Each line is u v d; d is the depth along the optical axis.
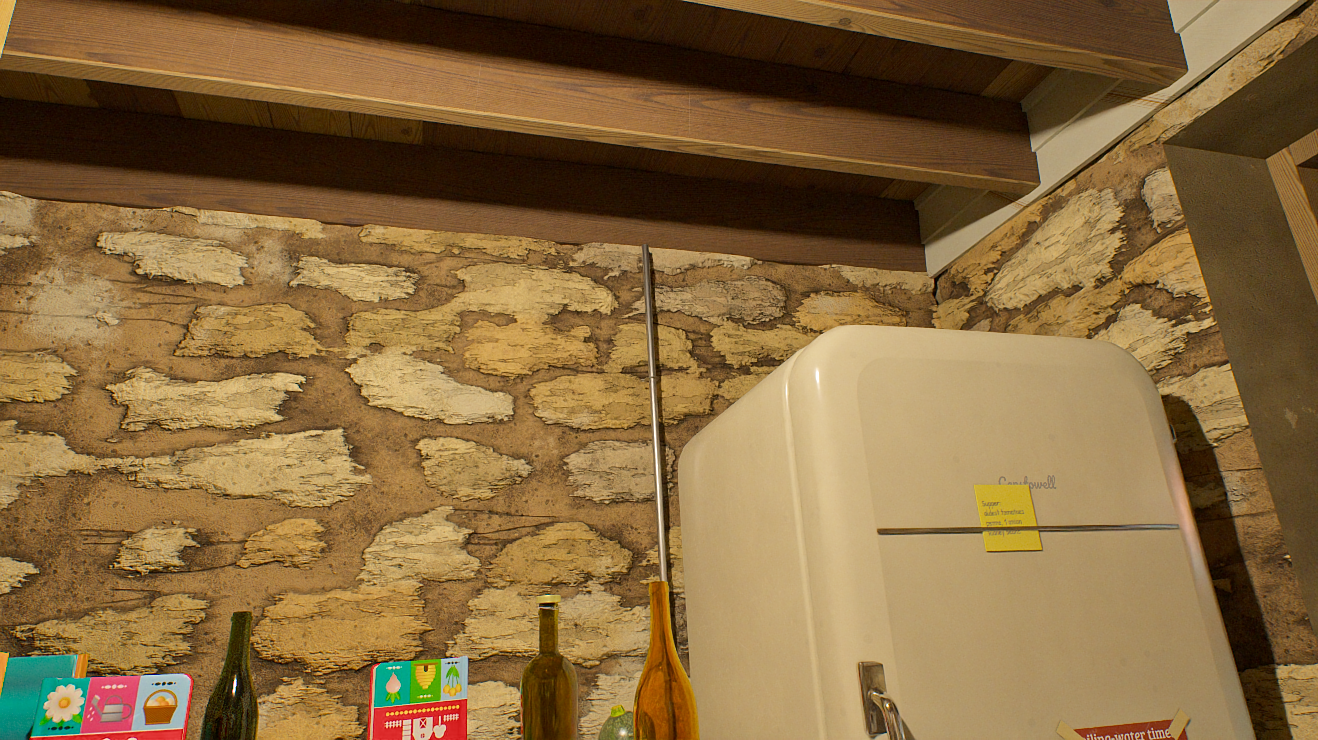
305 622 1.582
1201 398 1.504
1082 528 1.259
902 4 1.381
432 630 1.666
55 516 1.544
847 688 1.095
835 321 2.181
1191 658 1.237
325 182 1.913
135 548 1.556
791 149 1.732
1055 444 1.304
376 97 1.495
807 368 1.257
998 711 1.119
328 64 1.490
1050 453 1.295
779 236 2.231
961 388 1.289
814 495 1.199
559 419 1.878
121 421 1.632
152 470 1.603
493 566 1.731
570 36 1.669
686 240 2.142
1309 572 1.369
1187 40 1.560
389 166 1.973
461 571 1.707
